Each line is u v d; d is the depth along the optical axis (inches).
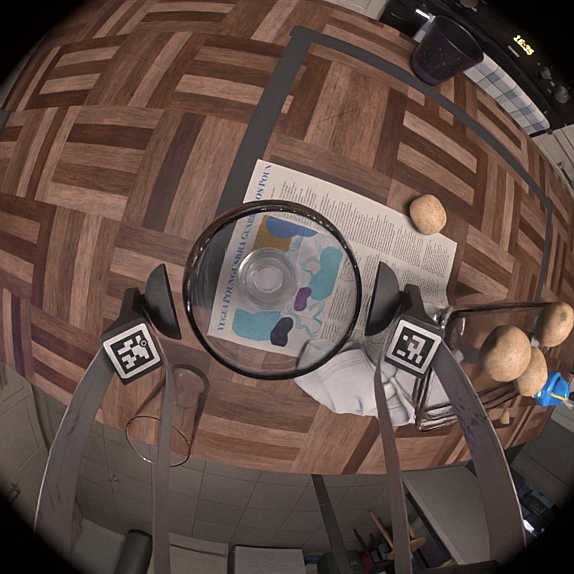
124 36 6.96
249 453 11.32
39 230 8.21
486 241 11.49
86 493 39.84
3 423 18.99
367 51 9.04
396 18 10.92
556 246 12.96
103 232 8.90
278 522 47.83
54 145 7.62
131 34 7.02
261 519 46.88
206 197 9.38
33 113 6.75
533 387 5.24
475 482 45.15
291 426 11.35
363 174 10.06
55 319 8.99
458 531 26.75
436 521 30.87
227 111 8.88
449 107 10.05
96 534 37.89
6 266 7.98
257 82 8.80
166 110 8.46
